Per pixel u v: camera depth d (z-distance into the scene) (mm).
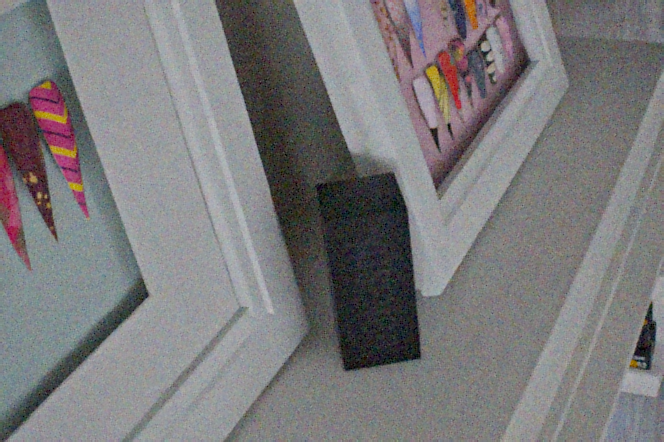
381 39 471
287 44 561
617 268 575
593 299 548
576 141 630
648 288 561
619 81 703
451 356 460
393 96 470
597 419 474
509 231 547
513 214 562
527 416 440
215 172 423
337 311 445
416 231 481
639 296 555
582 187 578
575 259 515
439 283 492
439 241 495
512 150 586
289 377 463
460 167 538
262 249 449
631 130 634
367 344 455
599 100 679
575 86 704
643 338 1196
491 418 420
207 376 417
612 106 668
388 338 454
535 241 535
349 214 426
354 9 448
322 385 455
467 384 442
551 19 1141
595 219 546
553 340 468
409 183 474
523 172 603
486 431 414
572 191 576
